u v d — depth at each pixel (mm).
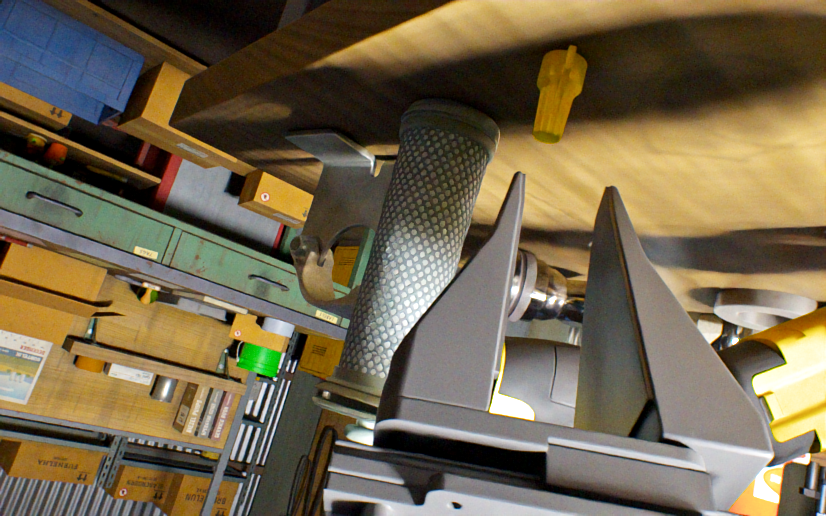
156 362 2512
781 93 216
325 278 383
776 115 228
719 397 125
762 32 190
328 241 381
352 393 255
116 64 2015
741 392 126
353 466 117
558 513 106
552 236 438
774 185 279
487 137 288
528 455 121
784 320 457
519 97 268
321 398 264
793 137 239
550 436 116
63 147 2517
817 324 297
